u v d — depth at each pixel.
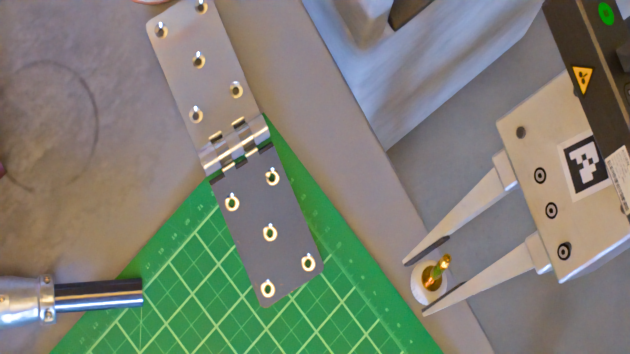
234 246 1.191
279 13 1.222
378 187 1.208
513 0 1.679
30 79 1.204
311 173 1.206
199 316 1.183
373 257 1.200
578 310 1.941
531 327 1.935
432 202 1.949
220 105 1.199
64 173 1.196
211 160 1.184
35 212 1.190
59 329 1.179
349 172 1.208
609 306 1.944
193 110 1.198
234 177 1.192
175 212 1.192
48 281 1.160
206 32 1.206
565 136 0.974
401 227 1.204
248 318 1.185
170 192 1.198
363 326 1.189
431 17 1.423
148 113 1.205
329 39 1.419
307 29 1.221
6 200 1.190
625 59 0.875
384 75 1.497
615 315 1.943
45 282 1.160
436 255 1.203
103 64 1.209
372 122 1.680
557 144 0.977
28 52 1.207
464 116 1.966
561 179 0.976
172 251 1.188
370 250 1.201
